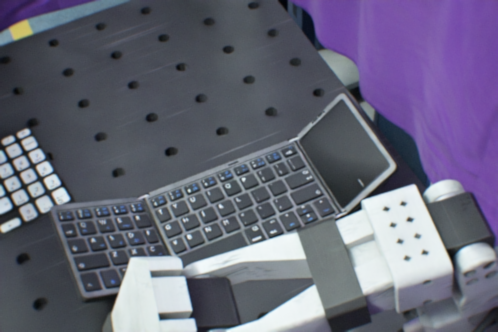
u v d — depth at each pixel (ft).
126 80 2.781
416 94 2.430
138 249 2.294
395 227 1.335
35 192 2.488
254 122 2.644
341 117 2.477
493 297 1.404
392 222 1.343
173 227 2.369
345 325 1.338
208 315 1.329
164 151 2.584
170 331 1.257
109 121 2.670
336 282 1.322
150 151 2.586
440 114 2.245
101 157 2.579
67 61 2.848
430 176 2.460
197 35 2.903
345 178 2.412
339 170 2.432
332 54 4.239
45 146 2.615
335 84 2.733
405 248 1.310
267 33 2.896
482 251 1.308
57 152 2.598
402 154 3.569
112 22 2.962
